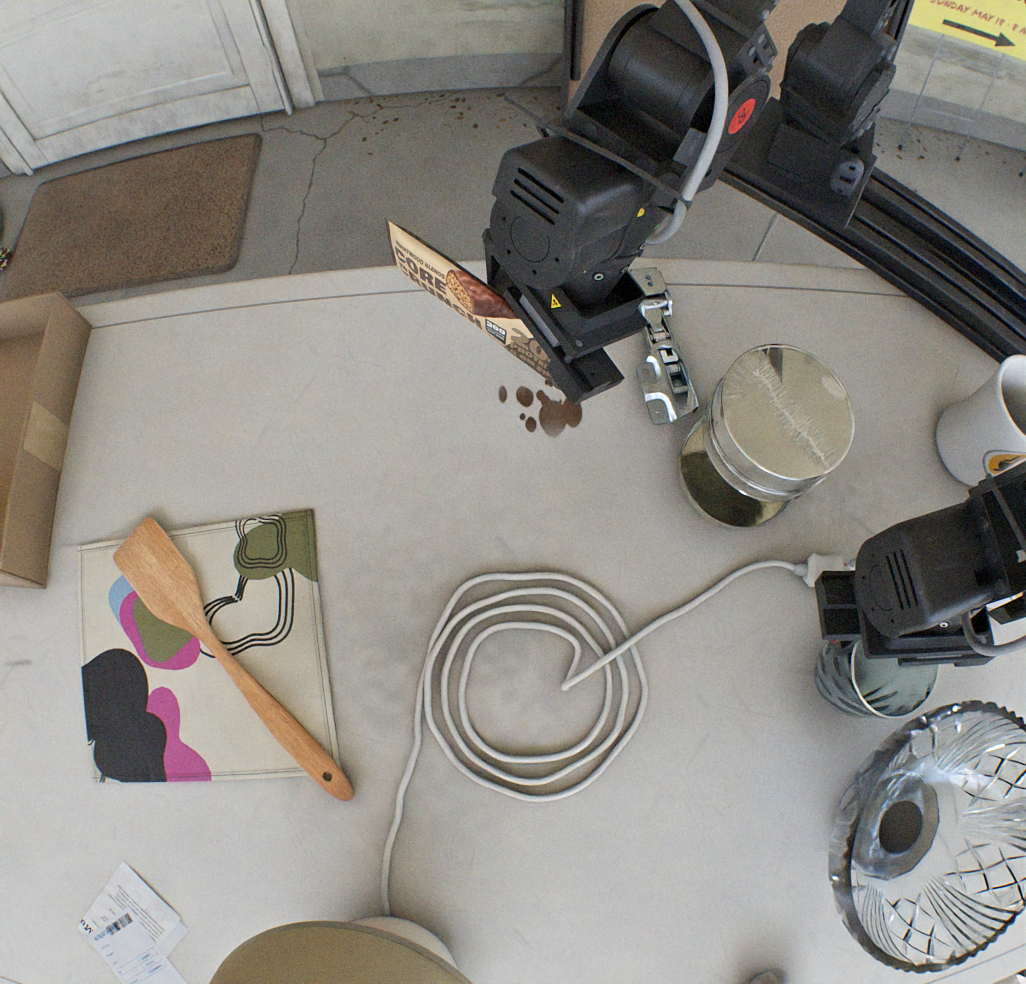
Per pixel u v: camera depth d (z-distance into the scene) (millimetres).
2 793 518
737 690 554
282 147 1630
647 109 326
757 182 662
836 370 633
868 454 610
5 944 472
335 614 572
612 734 541
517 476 604
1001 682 548
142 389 630
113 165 1632
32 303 588
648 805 529
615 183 323
